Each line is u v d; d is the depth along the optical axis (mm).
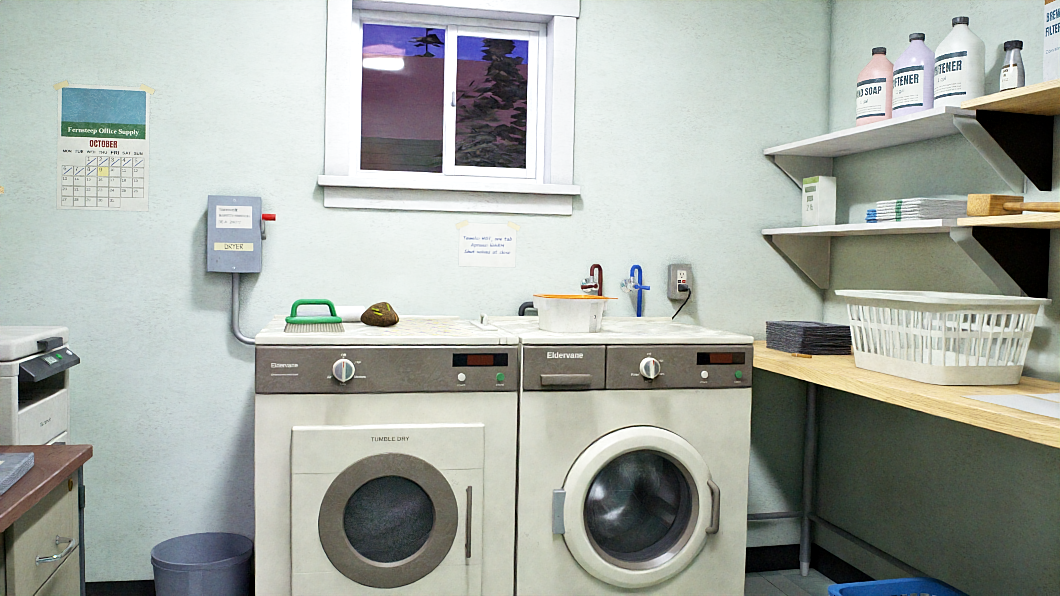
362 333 2328
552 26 3058
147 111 2759
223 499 2865
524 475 2358
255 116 2836
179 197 2794
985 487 2463
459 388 2302
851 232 2844
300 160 2874
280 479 2214
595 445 2372
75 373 2745
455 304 3010
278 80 2847
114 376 2772
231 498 2870
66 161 2711
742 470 2502
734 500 2501
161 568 2533
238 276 2811
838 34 3236
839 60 3229
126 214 2760
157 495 2817
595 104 3091
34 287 2707
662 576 2418
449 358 2292
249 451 2877
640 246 3151
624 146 3122
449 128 3082
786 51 3248
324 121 2886
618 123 3113
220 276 2833
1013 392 2007
